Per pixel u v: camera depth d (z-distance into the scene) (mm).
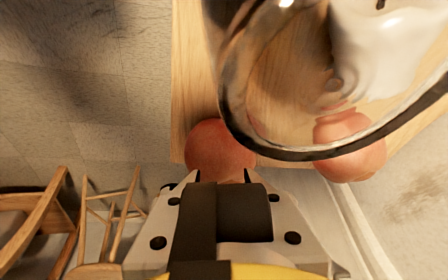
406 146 346
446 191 302
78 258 1225
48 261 1592
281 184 780
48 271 1559
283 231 91
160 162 1485
